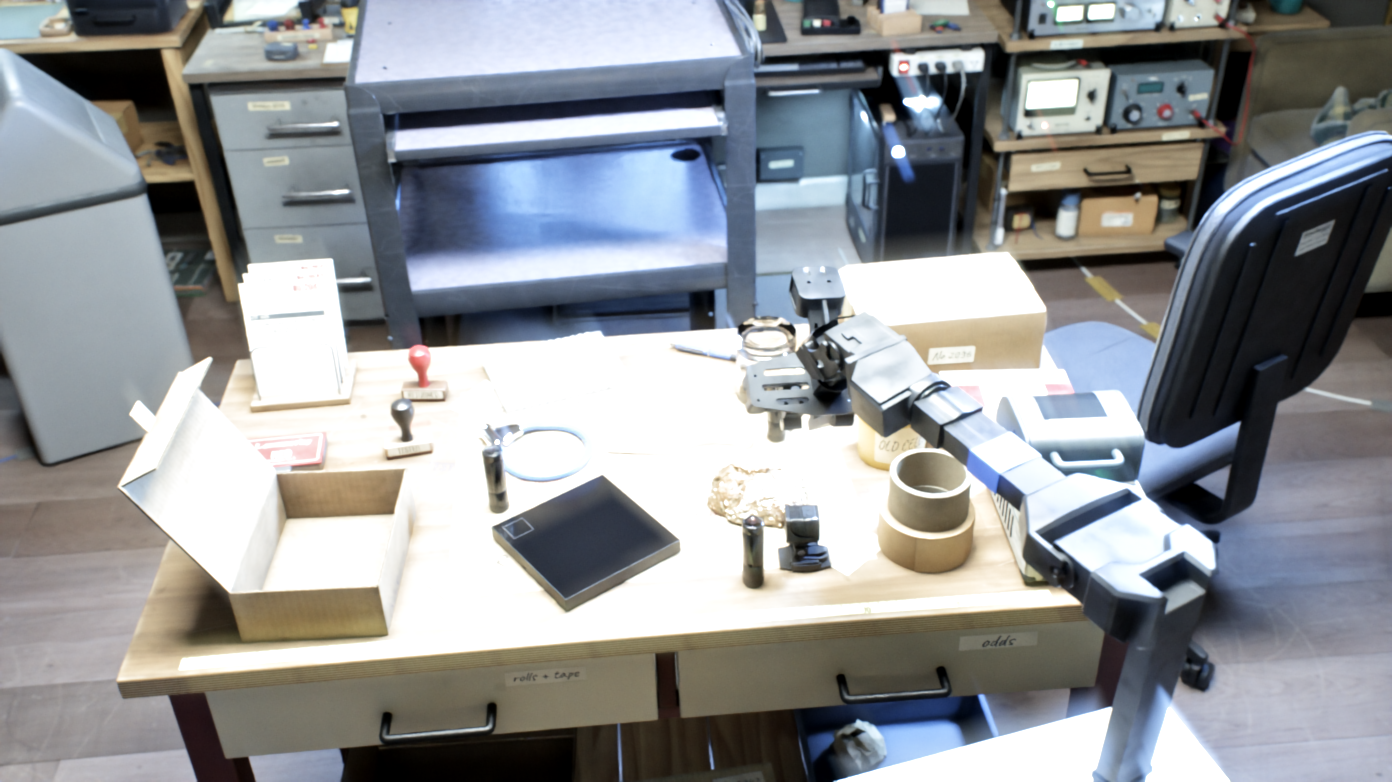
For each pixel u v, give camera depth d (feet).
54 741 8.000
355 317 11.654
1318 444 10.096
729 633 4.598
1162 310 11.746
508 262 8.132
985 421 3.546
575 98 7.297
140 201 9.575
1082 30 10.978
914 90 12.105
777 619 4.620
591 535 4.918
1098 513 3.300
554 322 11.741
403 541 4.886
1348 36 11.629
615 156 9.372
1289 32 11.667
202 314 12.078
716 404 5.708
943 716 6.685
